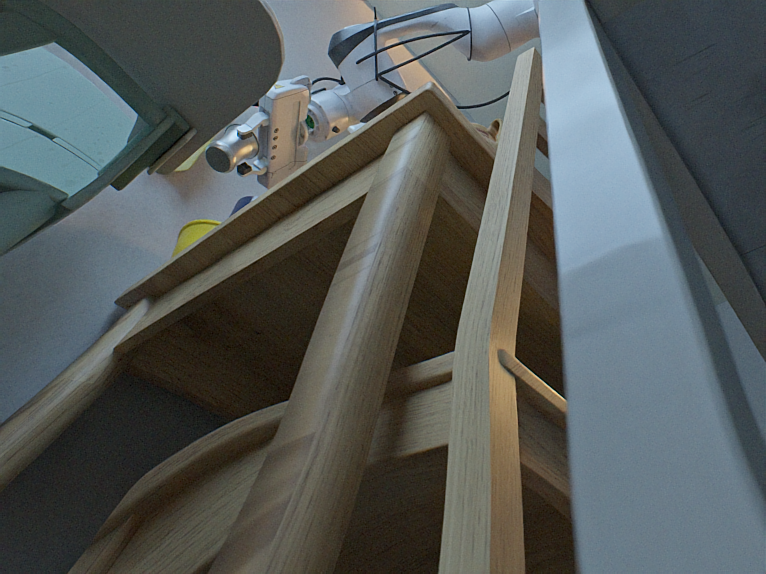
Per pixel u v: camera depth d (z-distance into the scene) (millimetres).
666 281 114
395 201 452
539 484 333
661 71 390
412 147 524
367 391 313
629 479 82
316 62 1712
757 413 2485
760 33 373
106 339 712
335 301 373
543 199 565
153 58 568
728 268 441
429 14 908
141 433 770
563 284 131
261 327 801
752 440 89
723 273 444
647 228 130
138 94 559
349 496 263
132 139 609
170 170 645
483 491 261
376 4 2309
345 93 909
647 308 111
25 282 759
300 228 597
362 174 609
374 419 303
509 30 914
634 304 114
